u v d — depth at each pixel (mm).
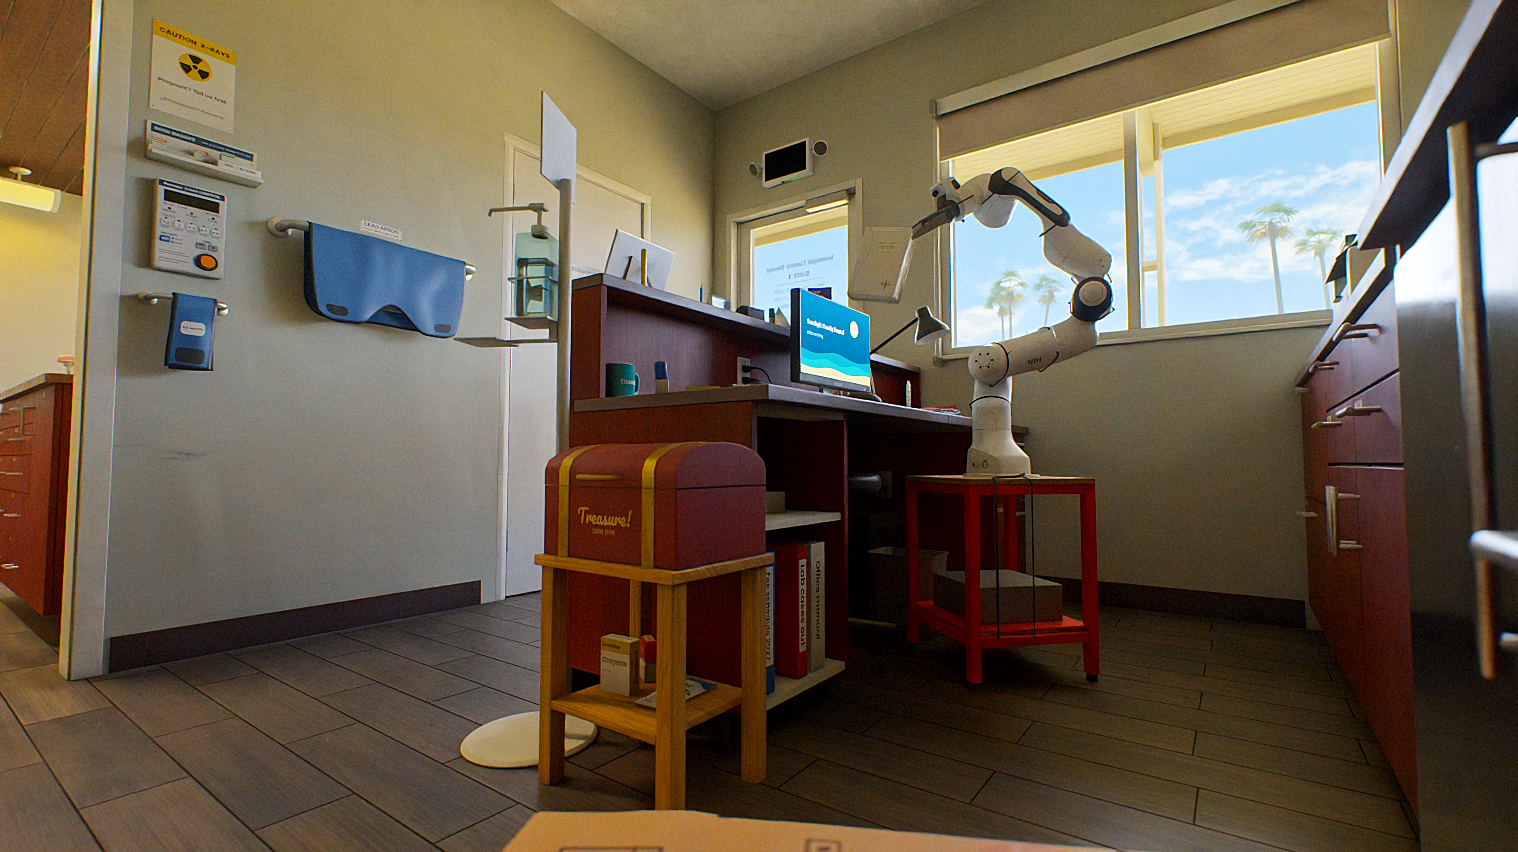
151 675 1833
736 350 2203
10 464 2655
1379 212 727
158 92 1971
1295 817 1104
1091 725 1490
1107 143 5242
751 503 1221
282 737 1421
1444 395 617
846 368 2382
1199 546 2555
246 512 2119
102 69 1868
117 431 1880
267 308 2180
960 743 1394
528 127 3013
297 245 2255
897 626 2249
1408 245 809
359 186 2421
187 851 1005
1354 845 1024
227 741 1401
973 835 1050
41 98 3963
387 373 2483
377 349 2457
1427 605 698
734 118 4017
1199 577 2551
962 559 2611
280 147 2223
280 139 2223
